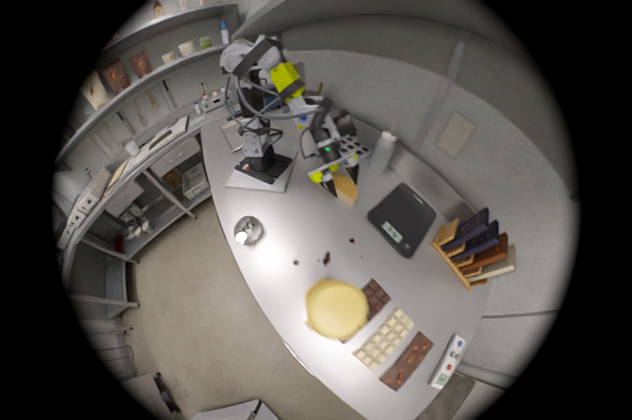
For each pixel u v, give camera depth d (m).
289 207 0.390
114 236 0.791
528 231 0.130
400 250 0.310
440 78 0.200
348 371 0.176
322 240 0.342
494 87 0.102
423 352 0.174
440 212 0.393
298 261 0.313
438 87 0.221
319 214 0.381
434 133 0.311
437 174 0.351
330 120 0.282
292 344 0.212
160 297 0.759
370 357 0.189
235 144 0.563
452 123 0.245
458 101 0.200
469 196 0.296
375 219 0.356
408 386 0.131
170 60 0.409
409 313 0.240
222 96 0.881
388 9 0.123
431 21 0.103
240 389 0.467
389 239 0.326
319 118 0.272
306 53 0.464
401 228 0.342
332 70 0.447
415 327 0.218
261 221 0.365
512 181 0.157
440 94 0.228
